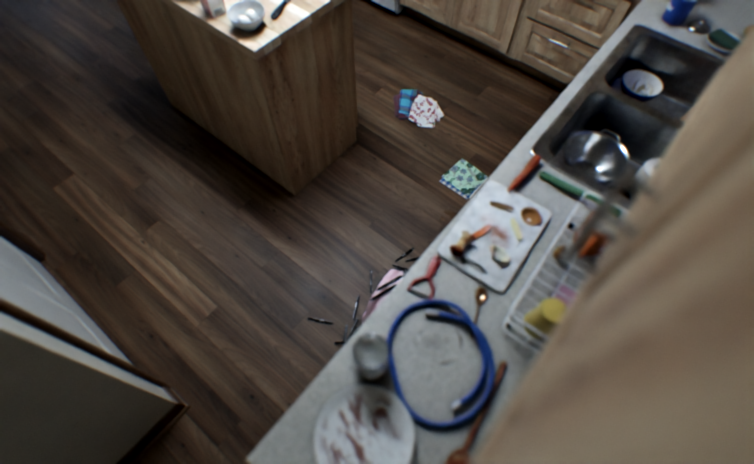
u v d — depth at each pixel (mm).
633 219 539
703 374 149
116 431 1517
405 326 1056
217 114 2287
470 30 2816
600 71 1522
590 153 1533
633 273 350
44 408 1173
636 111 1439
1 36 3031
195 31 1789
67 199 2342
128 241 2214
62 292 1978
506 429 442
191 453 1730
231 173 2438
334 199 2353
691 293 207
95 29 3077
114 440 1540
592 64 1545
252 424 1785
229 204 2333
